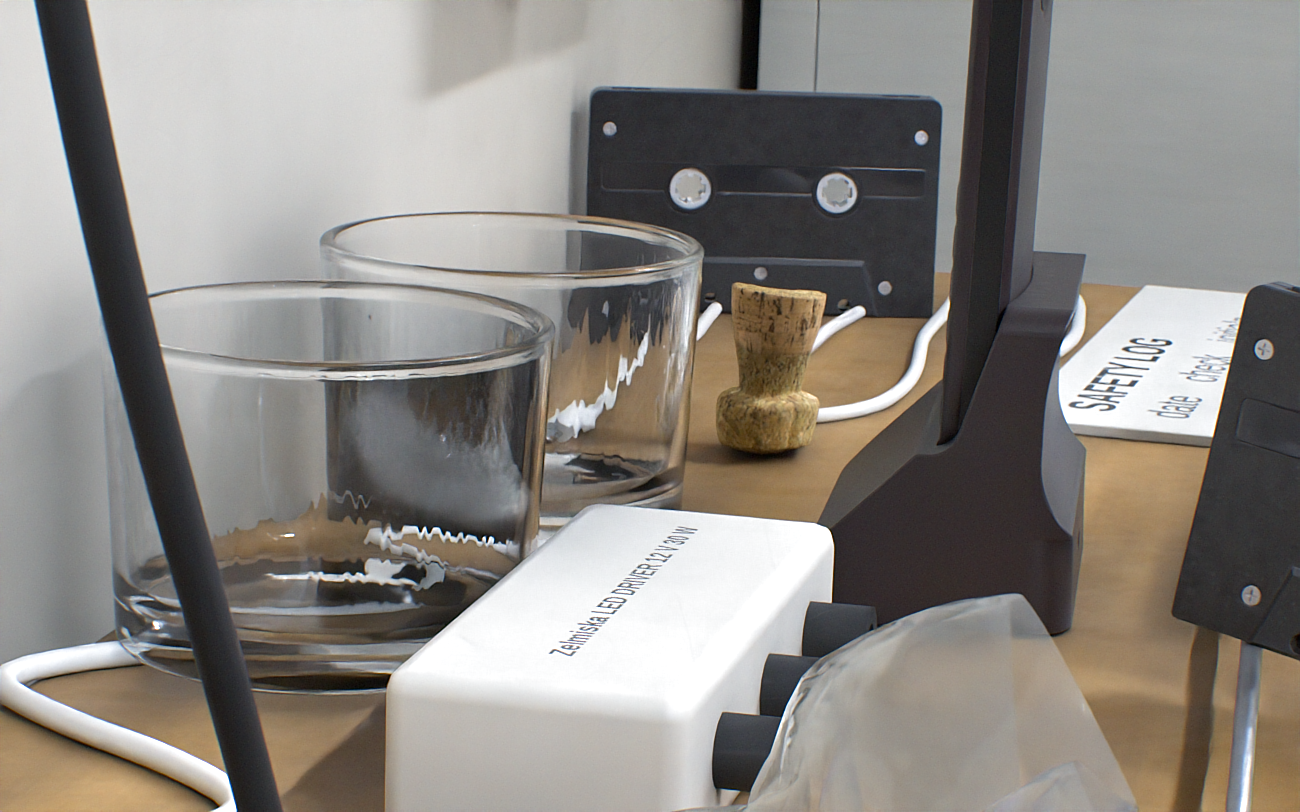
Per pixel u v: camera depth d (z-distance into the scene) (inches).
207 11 27.14
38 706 22.91
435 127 33.39
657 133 38.40
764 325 31.34
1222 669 25.35
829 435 32.81
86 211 11.40
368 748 22.81
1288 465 23.95
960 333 26.00
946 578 26.04
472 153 34.70
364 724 23.32
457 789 20.52
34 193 24.14
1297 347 23.82
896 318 38.99
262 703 23.70
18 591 24.44
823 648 23.49
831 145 38.54
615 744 20.22
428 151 33.24
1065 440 28.29
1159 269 45.46
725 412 31.61
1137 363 36.26
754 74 47.80
